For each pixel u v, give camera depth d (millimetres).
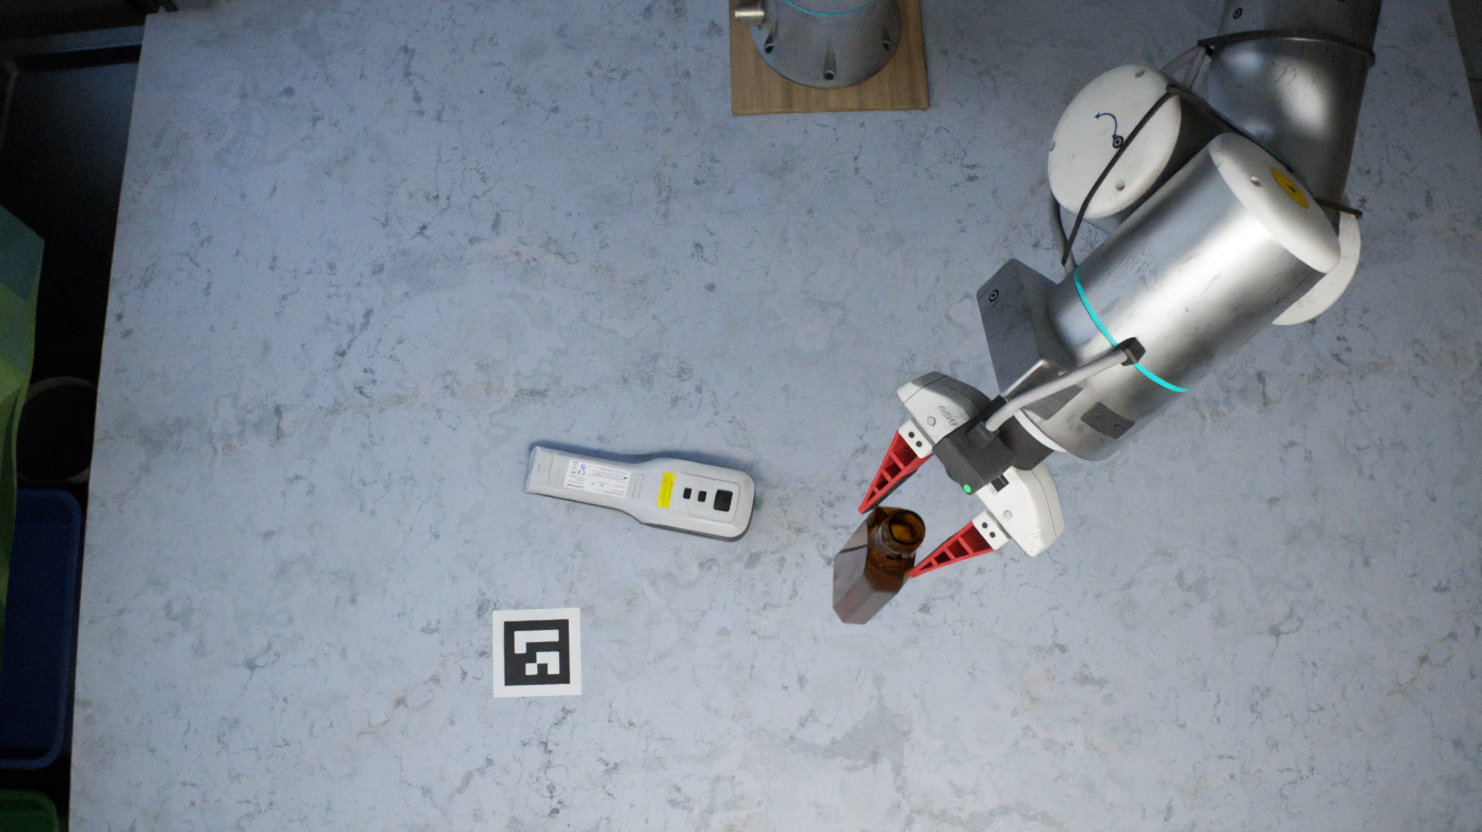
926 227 1454
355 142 1496
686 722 1324
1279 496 1370
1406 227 1446
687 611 1353
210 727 1329
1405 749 1300
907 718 1321
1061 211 1457
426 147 1492
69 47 2106
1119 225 830
